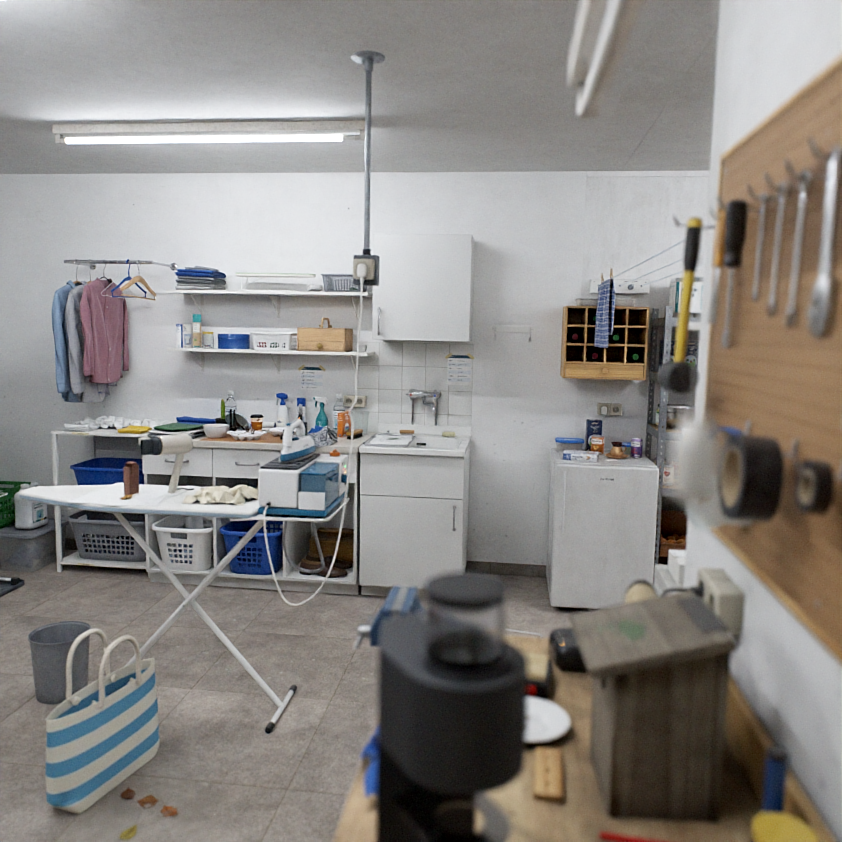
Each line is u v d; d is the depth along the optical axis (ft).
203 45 8.384
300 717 9.786
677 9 7.208
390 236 14.169
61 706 7.891
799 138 3.323
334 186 15.173
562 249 14.768
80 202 15.862
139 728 8.531
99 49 8.570
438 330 14.259
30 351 16.382
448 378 15.326
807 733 3.204
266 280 15.563
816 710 3.120
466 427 15.340
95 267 15.967
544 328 14.983
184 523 15.847
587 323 14.646
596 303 14.022
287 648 11.873
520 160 13.739
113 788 8.217
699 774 3.327
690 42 8.018
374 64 8.880
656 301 14.662
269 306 15.617
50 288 16.161
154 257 15.800
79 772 7.749
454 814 2.777
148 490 10.074
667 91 9.656
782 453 3.227
